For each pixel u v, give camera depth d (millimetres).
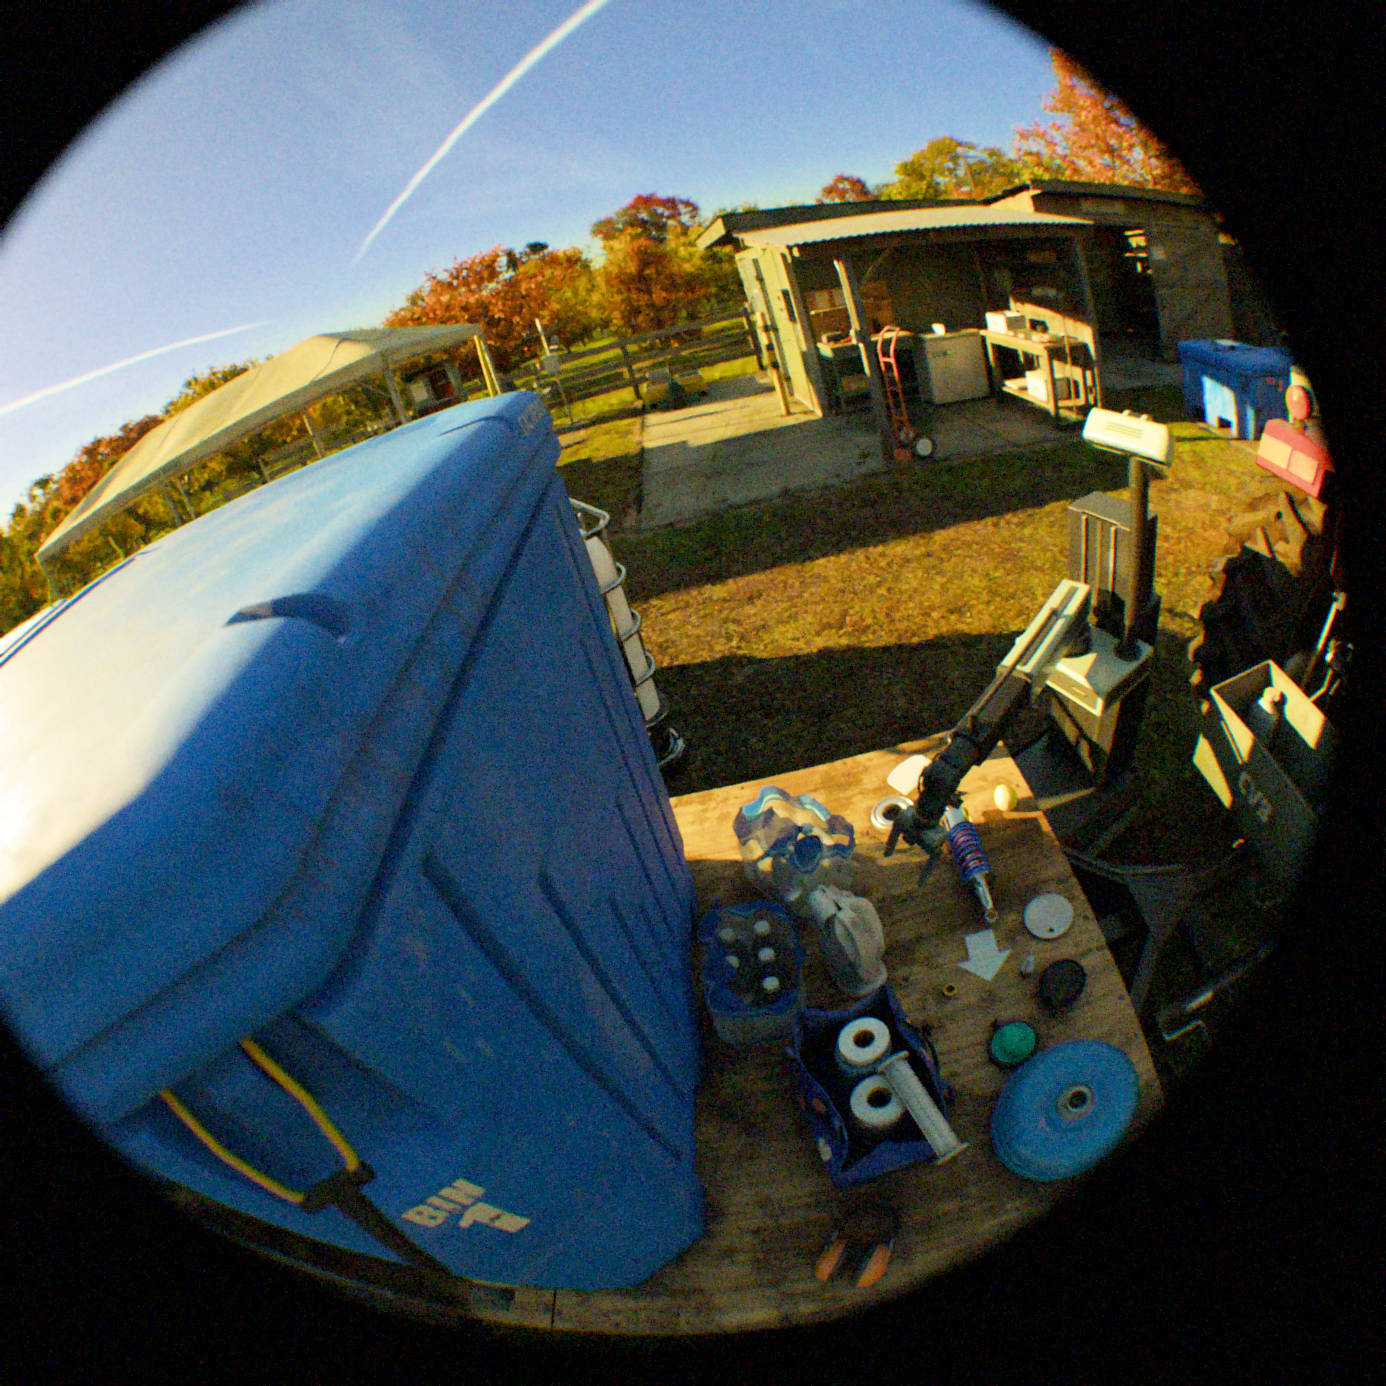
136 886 194
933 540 4021
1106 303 8181
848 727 2809
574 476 8020
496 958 459
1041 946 1096
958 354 6290
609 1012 651
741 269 8870
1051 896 1182
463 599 528
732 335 10984
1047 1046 886
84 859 187
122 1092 176
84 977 174
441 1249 352
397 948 329
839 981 1225
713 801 1882
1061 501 3923
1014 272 5401
